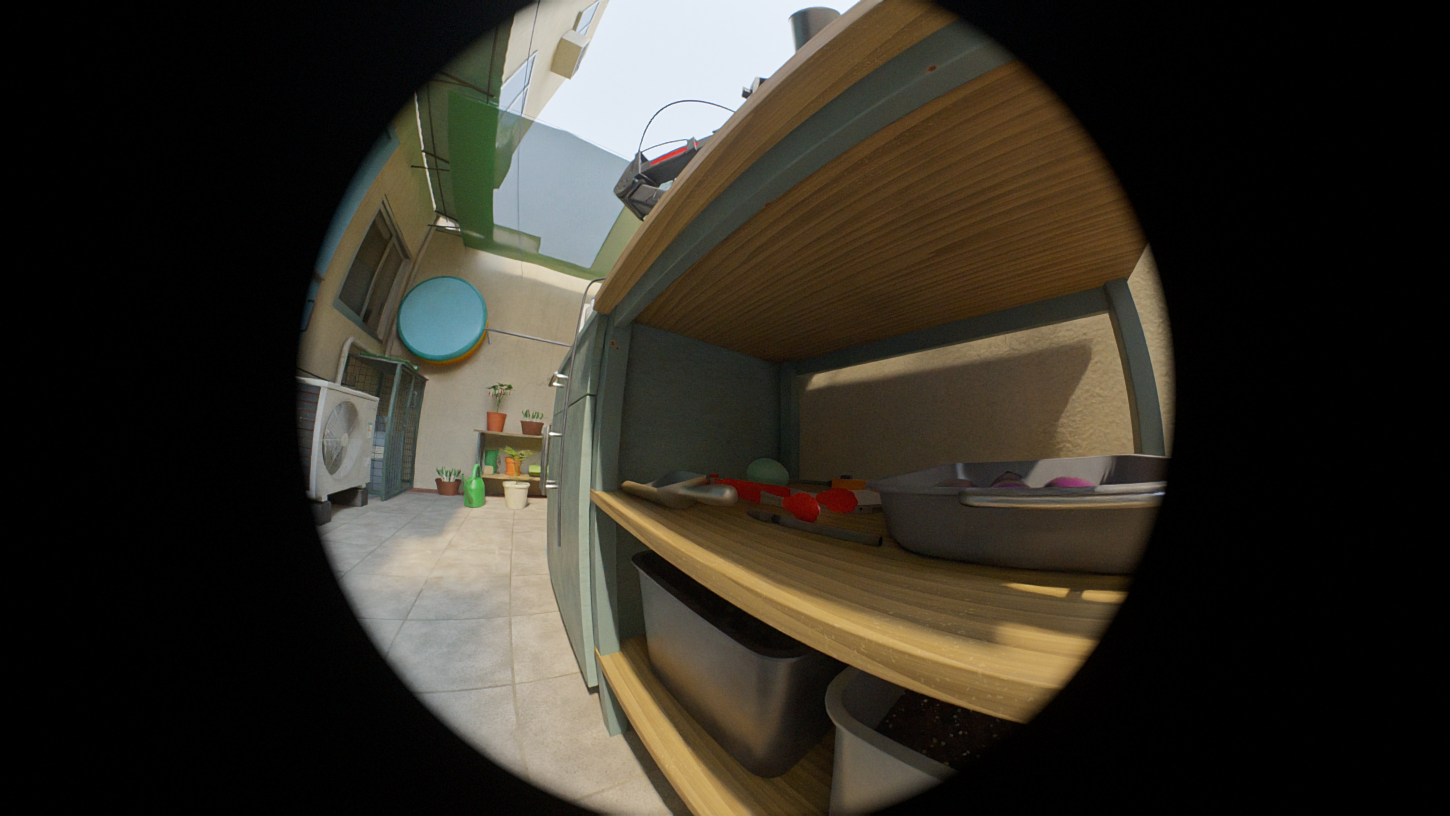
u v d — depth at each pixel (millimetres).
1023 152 136
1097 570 74
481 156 1166
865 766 100
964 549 129
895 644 77
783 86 136
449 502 1508
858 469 600
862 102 121
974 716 145
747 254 327
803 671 181
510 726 263
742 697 189
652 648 316
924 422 505
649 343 541
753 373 713
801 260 332
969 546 127
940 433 478
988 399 417
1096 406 274
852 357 608
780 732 167
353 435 879
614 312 447
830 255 318
